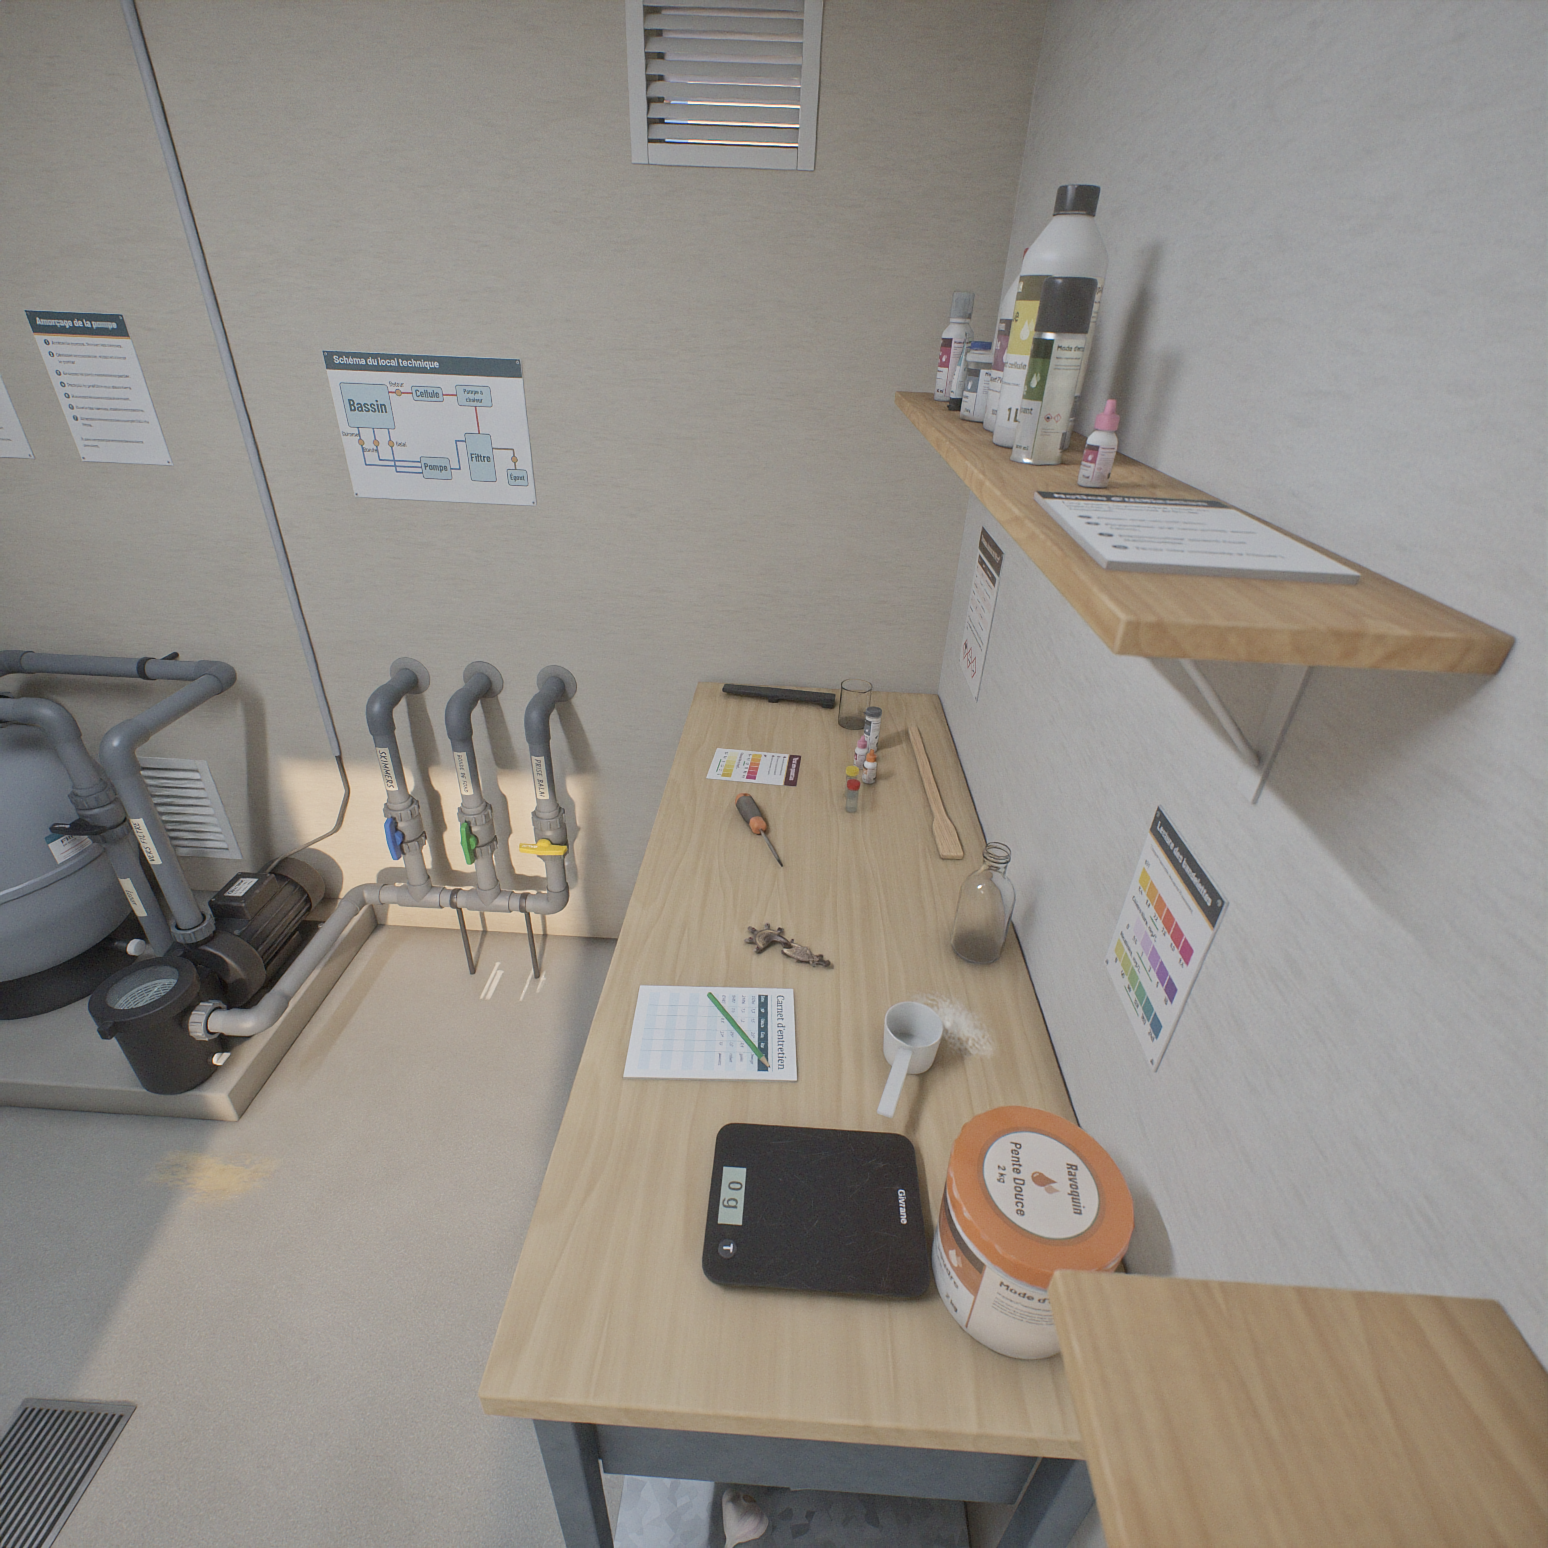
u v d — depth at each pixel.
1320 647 0.406
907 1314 0.738
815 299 1.558
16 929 1.814
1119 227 0.959
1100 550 0.493
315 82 1.424
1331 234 0.563
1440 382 0.458
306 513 1.821
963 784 1.577
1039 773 1.147
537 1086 1.977
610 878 2.327
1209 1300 0.384
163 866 1.746
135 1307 1.519
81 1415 1.370
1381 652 0.406
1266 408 0.630
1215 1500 0.319
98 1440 1.341
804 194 1.474
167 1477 1.305
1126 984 0.816
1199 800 0.699
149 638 2.002
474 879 2.354
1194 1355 0.363
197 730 2.134
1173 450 0.786
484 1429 1.376
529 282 1.567
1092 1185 0.694
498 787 2.182
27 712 1.701
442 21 1.374
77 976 2.025
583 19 1.364
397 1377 1.437
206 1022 1.775
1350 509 0.527
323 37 1.392
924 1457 0.832
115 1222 1.654
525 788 2.180
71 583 1.936
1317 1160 0.524
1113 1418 0.341
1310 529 0.568
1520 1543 0.311
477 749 2.123
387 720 1.868
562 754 2.118
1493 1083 0.400
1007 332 0.962
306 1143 1.823
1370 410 0.514
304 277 1.581
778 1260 0.758
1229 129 0.712
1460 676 0.433
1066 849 1.020
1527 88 0.412
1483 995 0.408
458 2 1.360
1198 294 0.752
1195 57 0.786
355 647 1.987
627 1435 0.839
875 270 1.529
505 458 1.736
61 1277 1.559
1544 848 0.380
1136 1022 0.789
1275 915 0.583
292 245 1.554
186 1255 1.603
